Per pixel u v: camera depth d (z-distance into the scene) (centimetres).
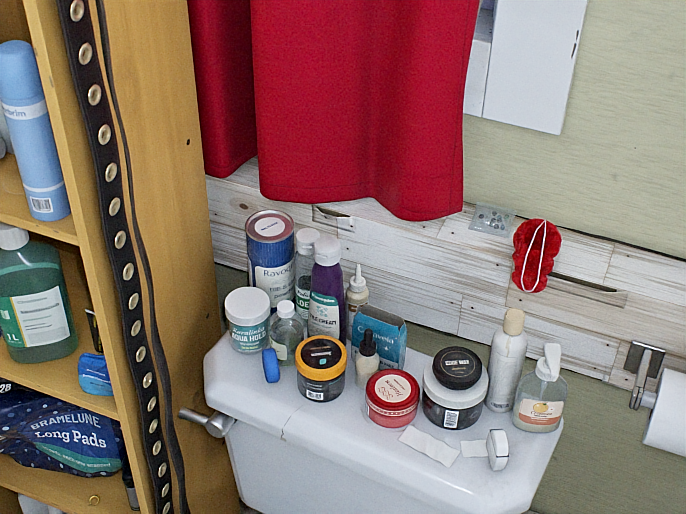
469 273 137.3
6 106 105.5
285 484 146.9
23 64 102.5
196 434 162.7
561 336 137.8
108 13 104.7
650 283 129.0
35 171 111.0
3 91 104.1
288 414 132.2
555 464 171.8
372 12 120.4
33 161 110.0
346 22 120.1
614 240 135.5
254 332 136.5
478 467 125.5
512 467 125.5
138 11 110.2
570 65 119.3
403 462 126.2
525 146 131.8
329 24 119.7
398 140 128.5
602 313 132.0
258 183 144.8
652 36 114.8
